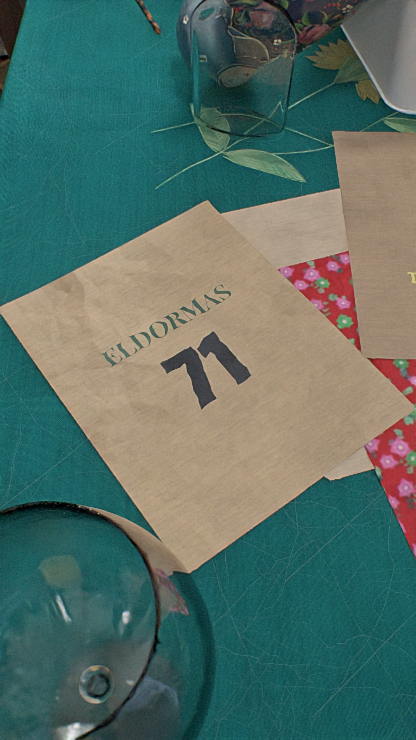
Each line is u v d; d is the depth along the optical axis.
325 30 0.552
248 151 0.599
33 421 0.465
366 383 0.474
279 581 0.409
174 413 0.466
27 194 0.570
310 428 0.459
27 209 0.562
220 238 0.545
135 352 0.492
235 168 0.588
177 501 0.434
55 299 0.515
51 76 0.651
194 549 0.418
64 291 0.519
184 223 0.554
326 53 0.671
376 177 0.579
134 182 0.580
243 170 0.587
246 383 0.478
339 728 0.368
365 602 0.403
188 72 0.656
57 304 0.513
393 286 0.518
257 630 0.395
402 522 0.426
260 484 0.440
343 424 0.459
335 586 0.408
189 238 0.546
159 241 0.545
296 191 0.574
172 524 0.426
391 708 0.373
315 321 0.501
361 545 0.420
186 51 0.601
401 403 0.466
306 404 0.468
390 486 0.438
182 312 0.509
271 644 0.391
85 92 0.641
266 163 0.591
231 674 0.383
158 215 0.561
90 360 0.488
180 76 0.653
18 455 0.452
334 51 0.672
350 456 0.449
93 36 0.687
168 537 0.422
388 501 0.435
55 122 0.618
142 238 0.547
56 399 0.473
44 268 0.532
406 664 0.385
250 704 0.375
